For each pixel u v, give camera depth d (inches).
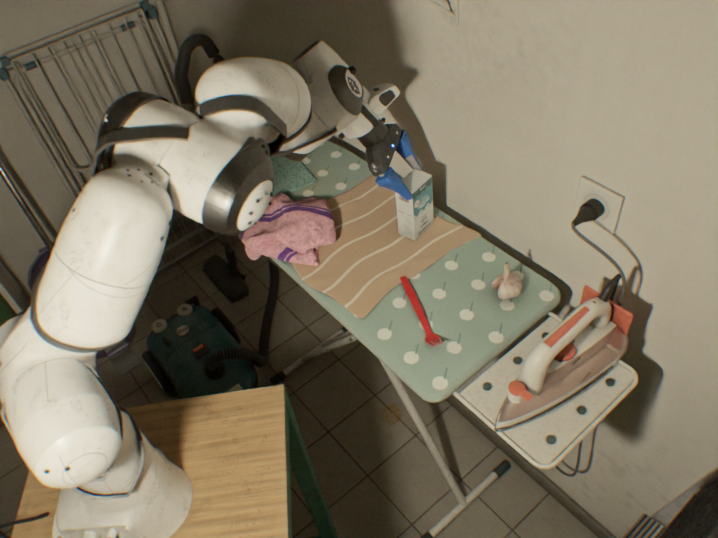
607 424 54.46
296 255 51.19
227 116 27.84
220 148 26.58
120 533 35.00
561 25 36.34
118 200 24.13
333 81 39.31
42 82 82.09
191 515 37.54
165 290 99.56
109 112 27.15
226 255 96.58
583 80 37.19
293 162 61.36
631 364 47.56
